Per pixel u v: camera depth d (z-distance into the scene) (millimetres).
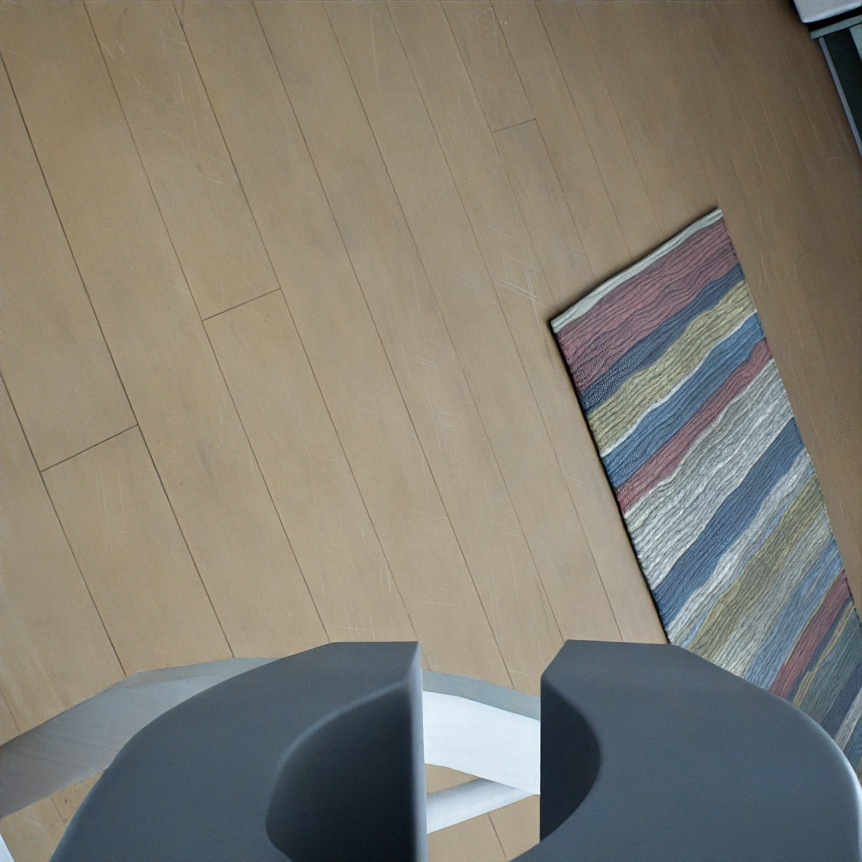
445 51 2008
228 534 1484
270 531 1534
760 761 125
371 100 1841
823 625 2624
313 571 1574
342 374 1683
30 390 1316
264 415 1564
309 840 137
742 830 112
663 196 2461
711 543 2317
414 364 1796
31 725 1235
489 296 1962
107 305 1415
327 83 1775
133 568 1373
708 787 120
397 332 1783
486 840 1711
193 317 1508
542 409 2007
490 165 2036
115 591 1349
